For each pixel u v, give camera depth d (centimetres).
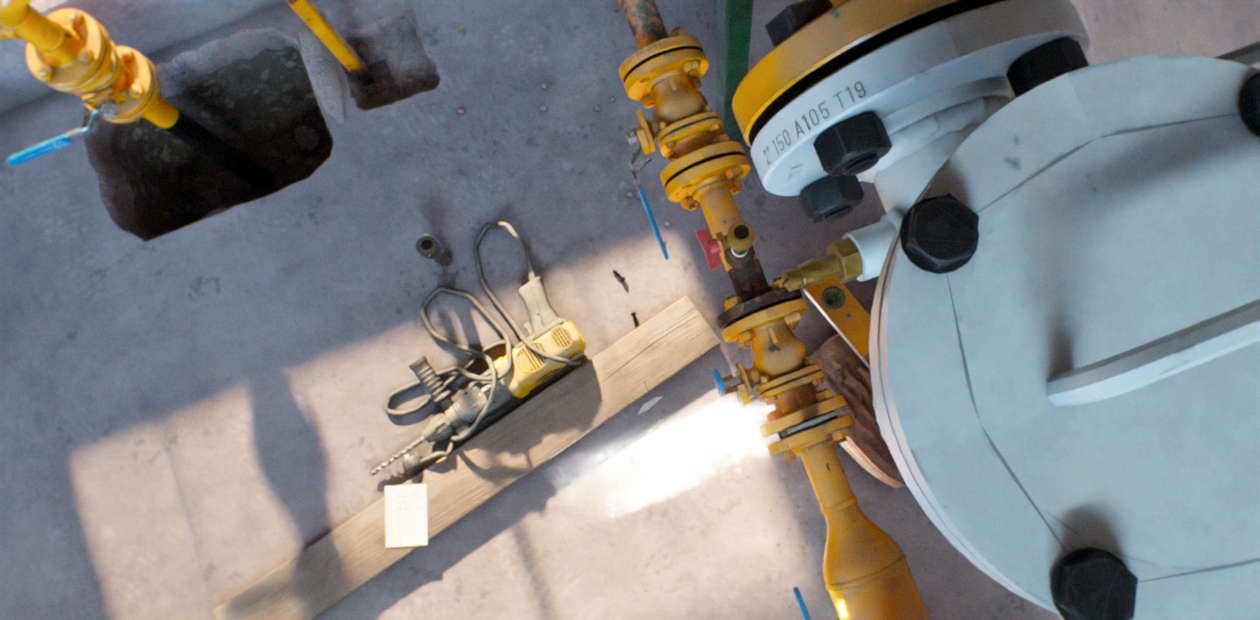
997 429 32.5
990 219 33.4
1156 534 32.1
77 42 173.1
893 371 32.7
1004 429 32.5
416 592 206.5
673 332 211.2
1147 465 32.4
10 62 202.7
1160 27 114.0
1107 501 32.3
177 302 213.4
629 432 211.1
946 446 32.4
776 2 223.4
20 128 217.9
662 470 210.2
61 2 192.4
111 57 180.9
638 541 208.3
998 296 33.0
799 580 207.7
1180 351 28.7
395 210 216.5
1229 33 102.7
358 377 211.9
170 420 210.3
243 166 239.8
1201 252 33.3
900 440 33.4
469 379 212.1
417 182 217.3
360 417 210.9
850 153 43.8
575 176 217.9
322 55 219.3
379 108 219.3
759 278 157.4
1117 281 33.2
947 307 33.0
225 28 221.2
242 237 215.4
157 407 210.6
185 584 206.1
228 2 214.1
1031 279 33.1
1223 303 33.1
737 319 154.6
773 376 154.1
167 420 210.3
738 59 166.7
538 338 206.4
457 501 206.3
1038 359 32.8
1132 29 119.6
